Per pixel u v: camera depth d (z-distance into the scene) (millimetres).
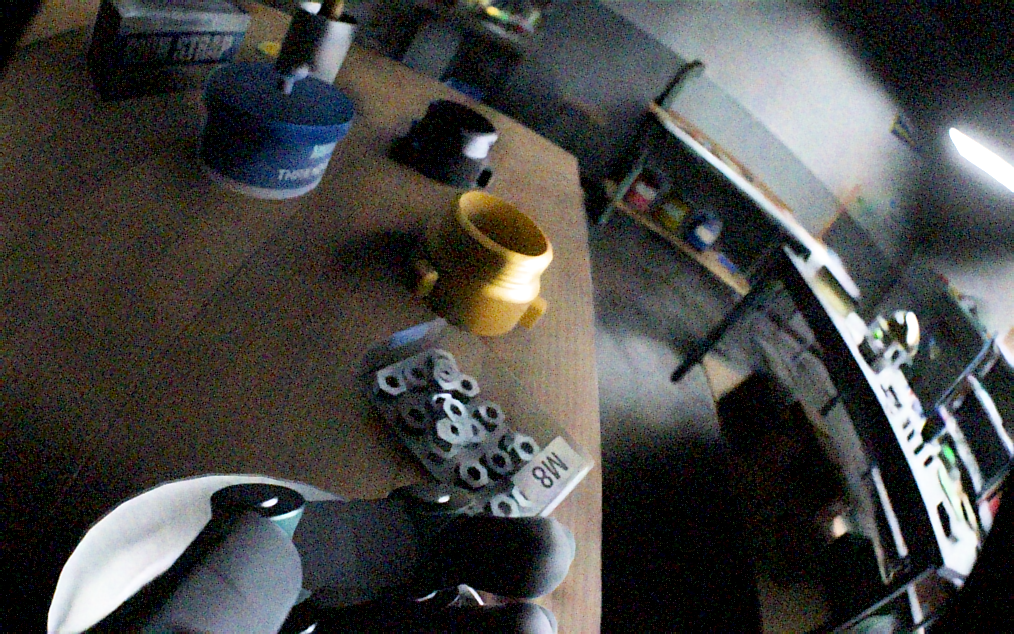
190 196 239
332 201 306
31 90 211
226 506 63
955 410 2475
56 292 151
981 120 1957
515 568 66
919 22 1805
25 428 109
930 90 2540
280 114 243
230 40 310
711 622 1318
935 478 1017
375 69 561
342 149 364
